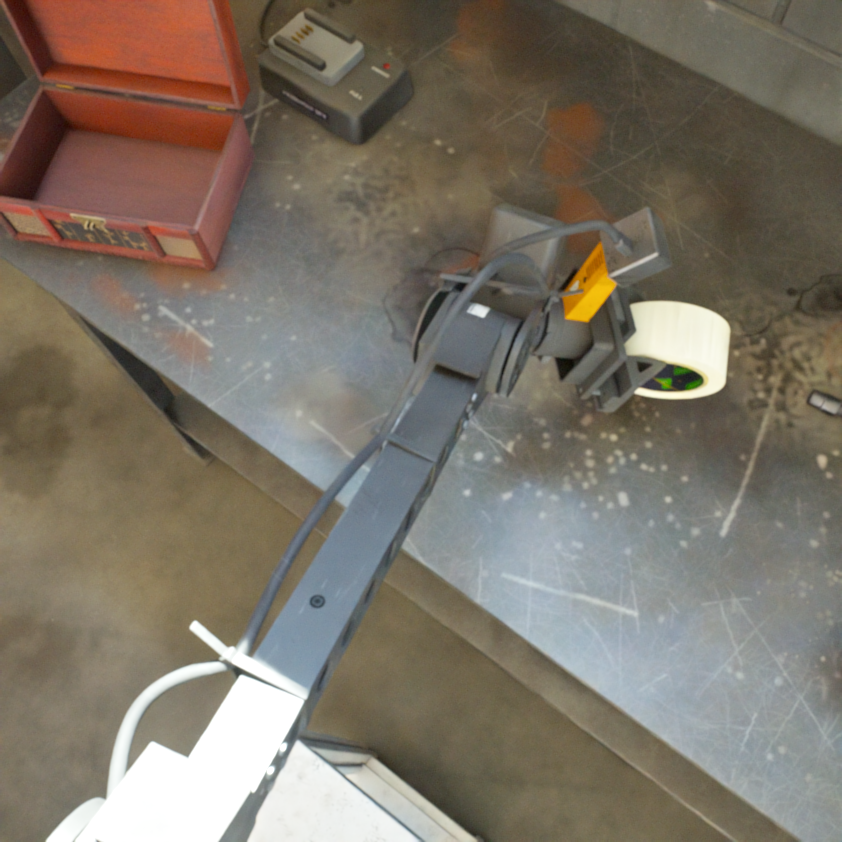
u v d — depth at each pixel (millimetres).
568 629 754
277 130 987
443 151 976
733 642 751
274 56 973
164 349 866
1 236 922
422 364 467
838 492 809
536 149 979
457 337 545
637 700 730
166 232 854
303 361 862
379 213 939
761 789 702
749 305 895
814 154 980
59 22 881
